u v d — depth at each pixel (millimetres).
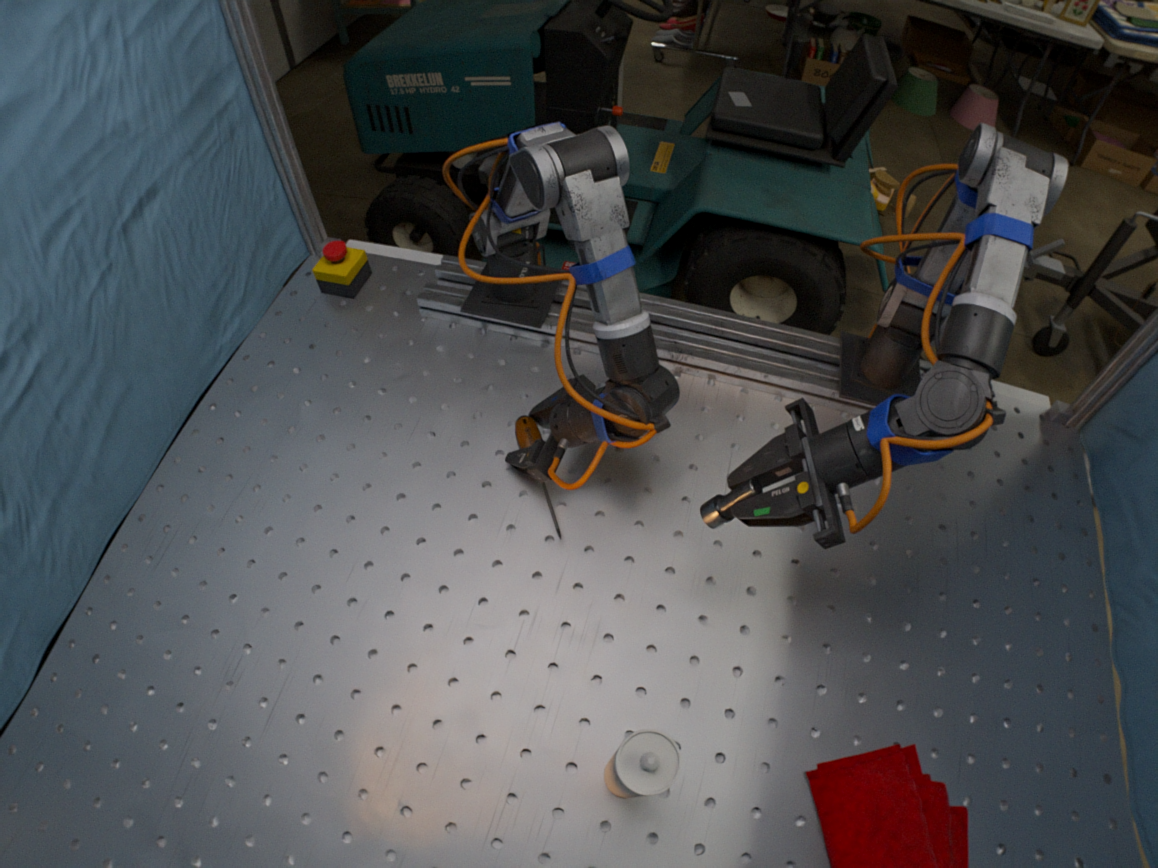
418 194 1936
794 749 620
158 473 811
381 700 651
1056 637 672
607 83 1780
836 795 571
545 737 632
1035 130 3158
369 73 1727
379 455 834
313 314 984
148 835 543
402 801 589
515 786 602
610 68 1704
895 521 776
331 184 2605
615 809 589
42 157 523
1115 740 590
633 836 573
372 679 664
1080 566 726
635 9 1485
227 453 831
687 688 662
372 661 676
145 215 693
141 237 697
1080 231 2559
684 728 637
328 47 3544
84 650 658
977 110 2983
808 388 859
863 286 2240
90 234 616
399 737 628
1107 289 1775
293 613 704
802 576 735
